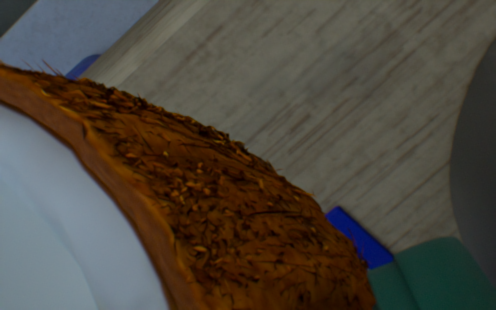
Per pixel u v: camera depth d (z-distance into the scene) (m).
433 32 0.243
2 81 0.085
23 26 0.912
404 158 0.259
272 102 0.243
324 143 0.252
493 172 0.215
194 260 0.069
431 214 0.271
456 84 0.251
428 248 0.071
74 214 0.077
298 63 0.239
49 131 0.082
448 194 0.268
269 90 0.241
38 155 0.081
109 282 0.073
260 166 0.101
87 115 0.080
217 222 0.075
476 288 0.062
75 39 0.928
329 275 0.084
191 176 0.081
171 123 0.092
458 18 0.242
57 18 0.915
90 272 0.075
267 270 0.074
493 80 0.233
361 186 0.261
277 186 0.091
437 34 0.243
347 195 0.261
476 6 0.242
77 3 0.912
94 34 0.930
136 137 0.081
